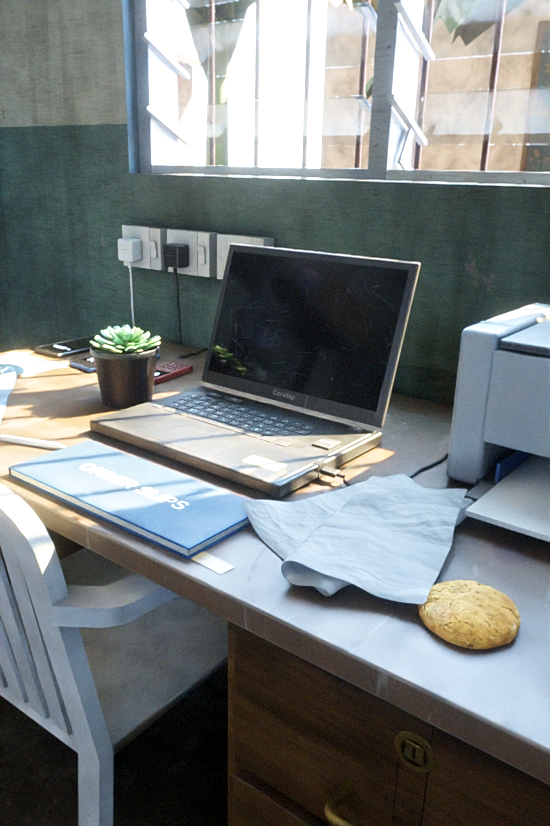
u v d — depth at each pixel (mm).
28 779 1359
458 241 1124
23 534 723
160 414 1011
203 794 1336
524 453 880
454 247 1130
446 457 934
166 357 1398
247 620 613
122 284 1644
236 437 932
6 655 912
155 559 675
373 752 576
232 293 1121
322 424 988
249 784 692
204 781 1364
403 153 1205
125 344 1095
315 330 1027
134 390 1082
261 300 1087
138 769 1388
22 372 1251
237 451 885
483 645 554
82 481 808
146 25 1445
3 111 1758
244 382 1097
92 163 1605
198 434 938
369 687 545
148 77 1476
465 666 538
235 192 1375
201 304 1504
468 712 494
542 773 468
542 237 1044
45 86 1639
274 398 1062
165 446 898
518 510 743
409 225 1168
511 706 498
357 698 572
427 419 1081
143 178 1519
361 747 583
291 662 610
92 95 1552
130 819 1281
